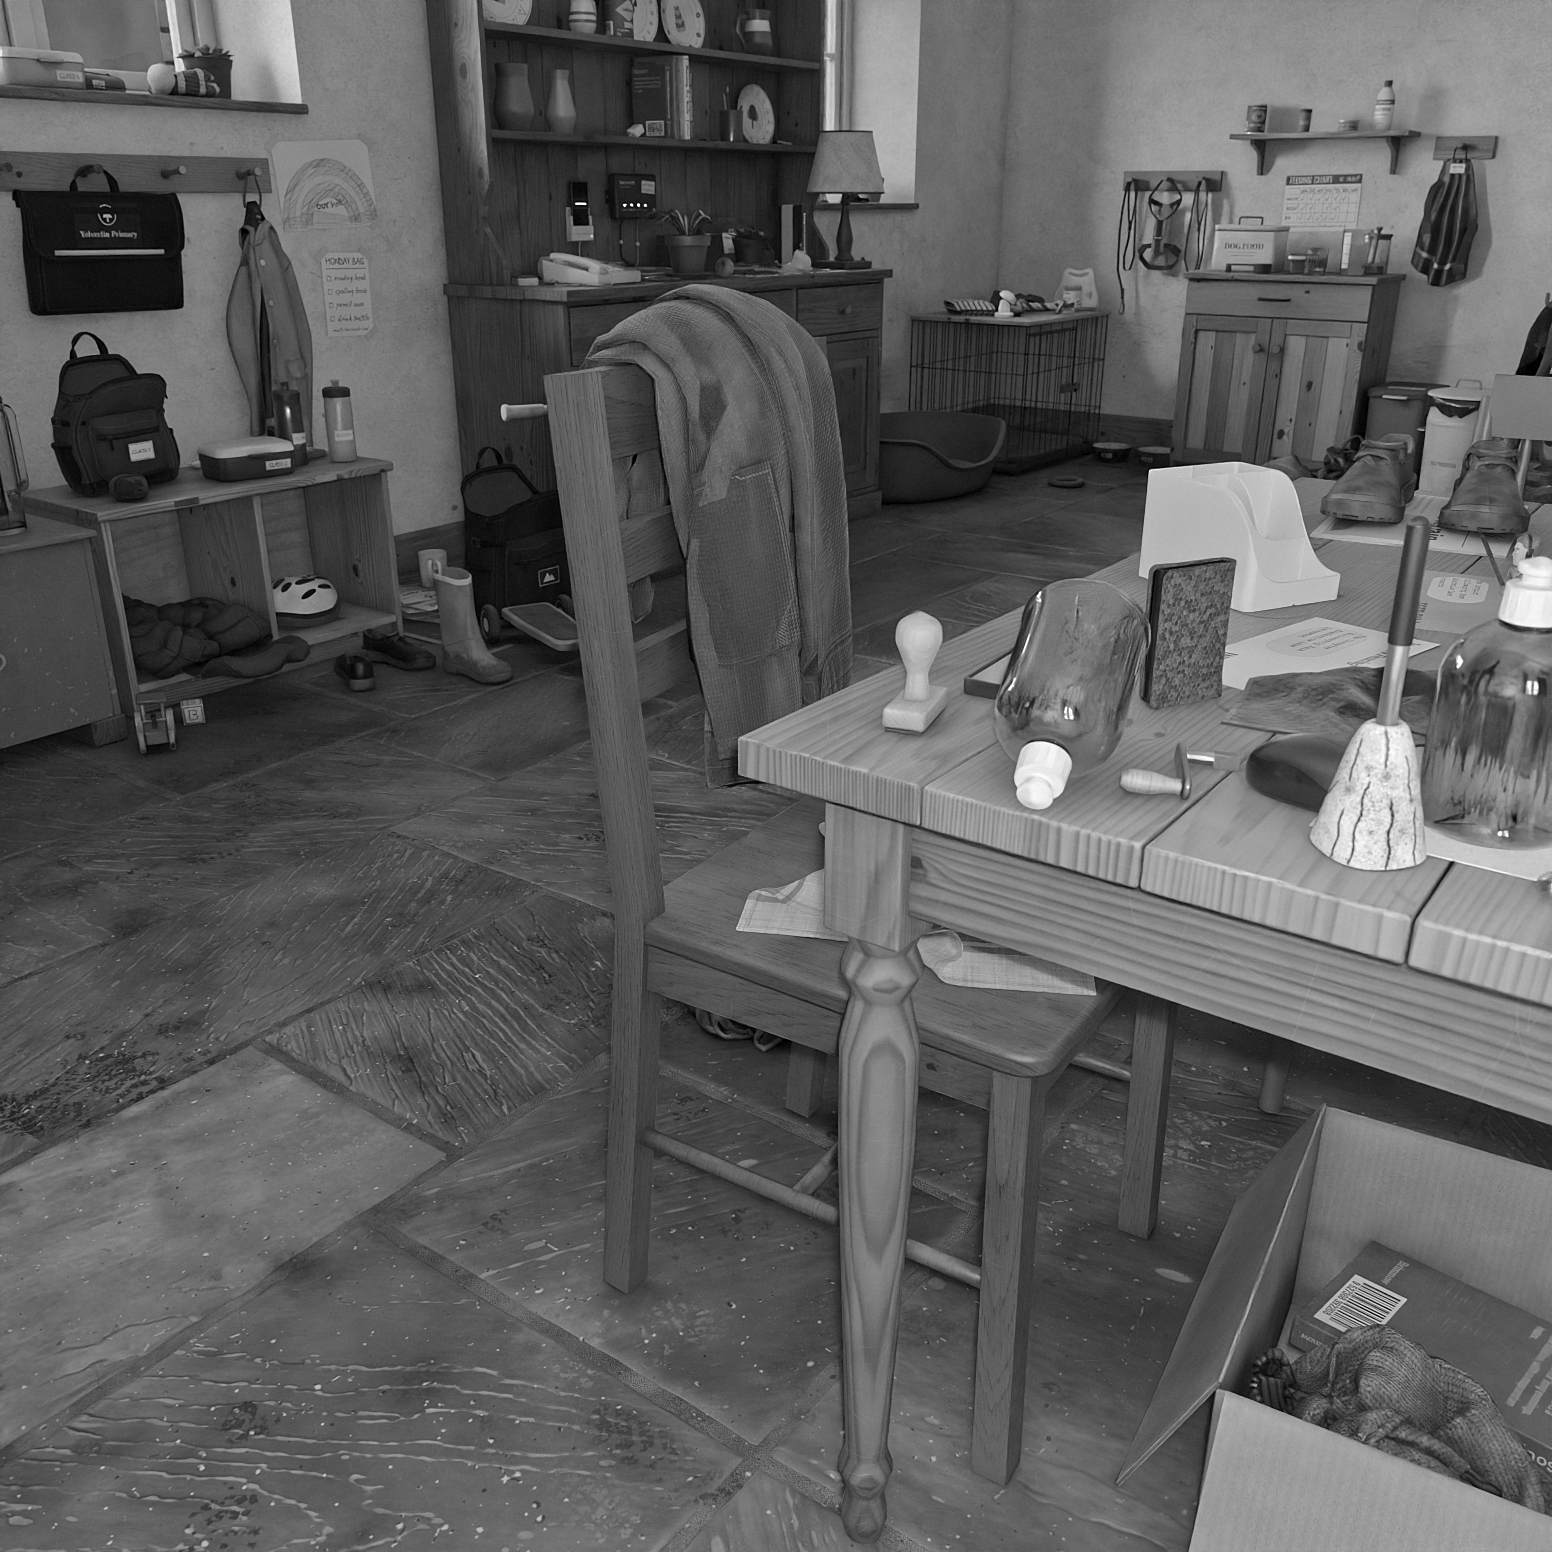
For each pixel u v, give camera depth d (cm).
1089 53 600.5
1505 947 68.6
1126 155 604.3
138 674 321.8
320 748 300.5
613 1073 140.2
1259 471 131.1
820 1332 145.8
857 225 556.5
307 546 380.9
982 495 558.7
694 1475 129.3
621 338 123.0
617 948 134.1
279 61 354.1
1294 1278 145.8
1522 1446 111.4
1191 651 99.3
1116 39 592.3
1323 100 553.3
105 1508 126.1
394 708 324.0
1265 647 113.1
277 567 374.8
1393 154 541.1
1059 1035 114.5
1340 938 73.4
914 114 572.9
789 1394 138.3
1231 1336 111.6
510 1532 123.7
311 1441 132.8
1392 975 78.1
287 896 236.3
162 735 295.0
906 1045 102.9
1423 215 536.0
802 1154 172.8
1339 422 546.3
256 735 307.2
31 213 299.7
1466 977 70.1
